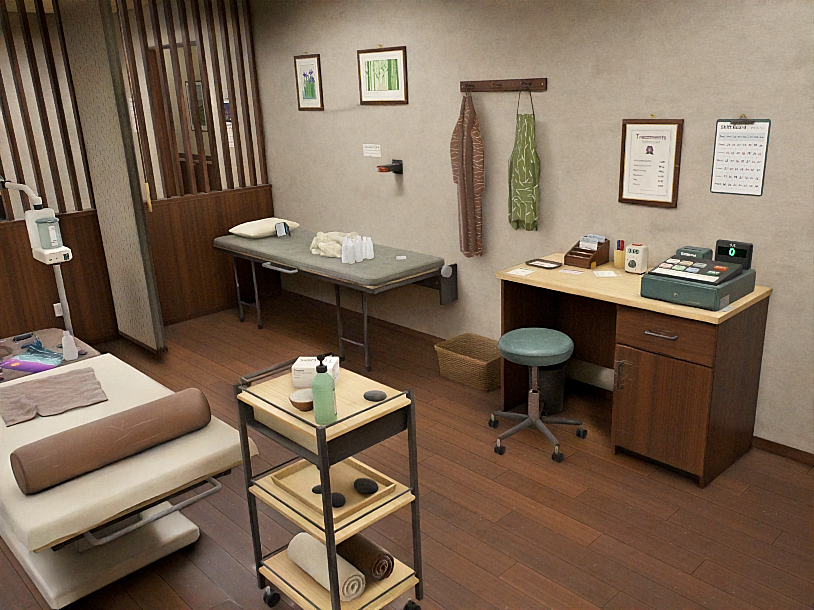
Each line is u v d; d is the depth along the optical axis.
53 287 4.783
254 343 4.958
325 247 4.541
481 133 4.065
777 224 3.023
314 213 5.447
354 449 2.024
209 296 5.597
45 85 7.039
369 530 2.834
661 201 3.357
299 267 4.545
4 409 2.715
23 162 7.036
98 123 4.468
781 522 2.785
